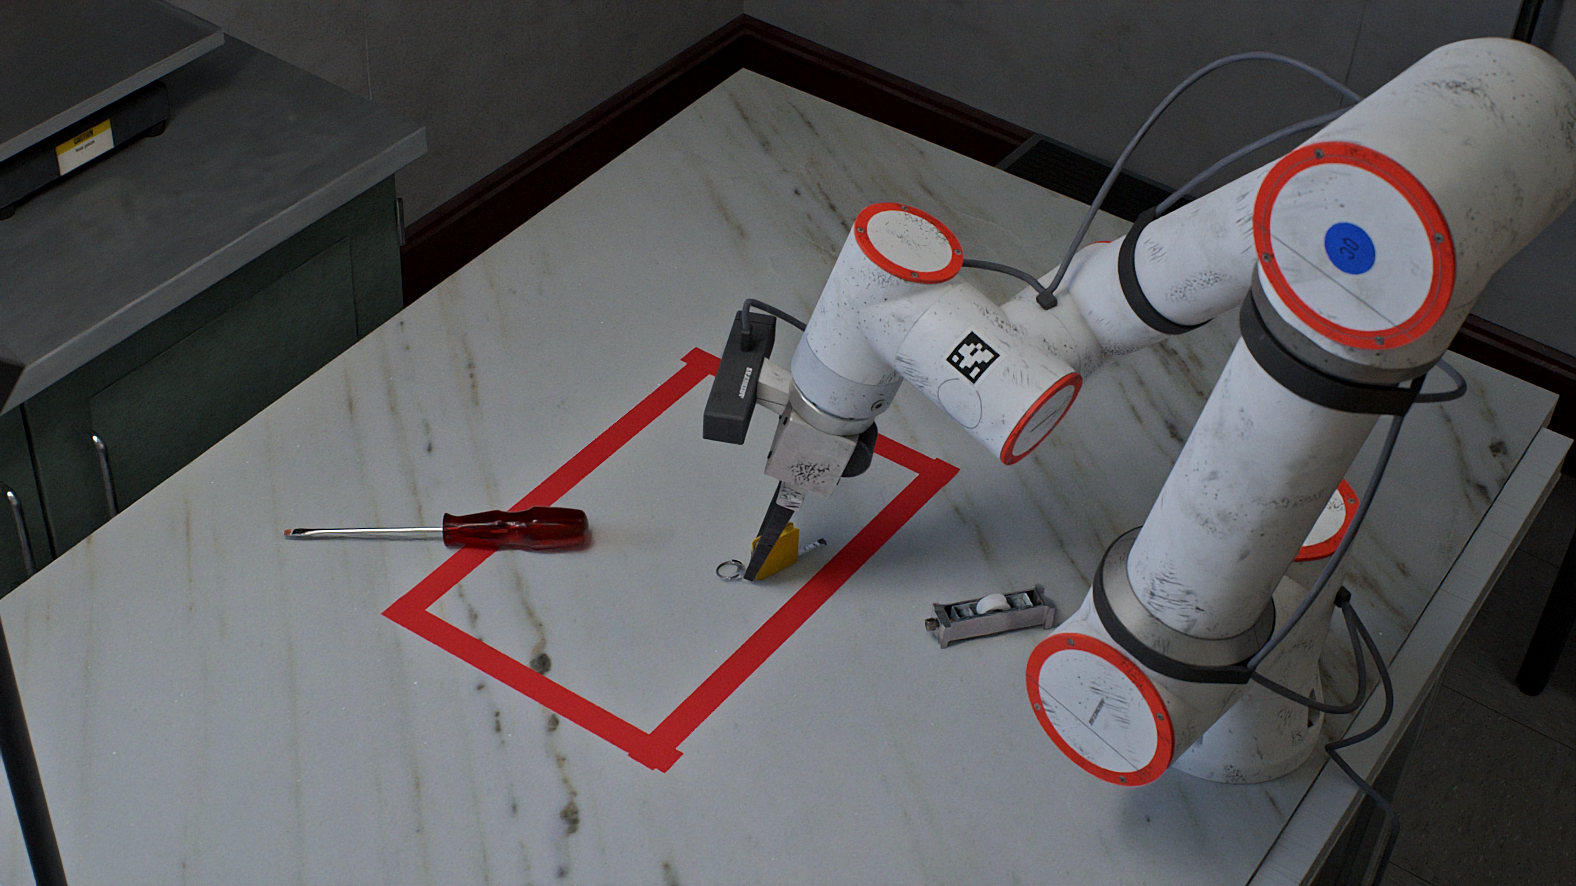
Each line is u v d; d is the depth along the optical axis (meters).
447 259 3.143
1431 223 1.089
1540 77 1.169
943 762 1.602
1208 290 1.428
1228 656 1.384
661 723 1.617
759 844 1.536
